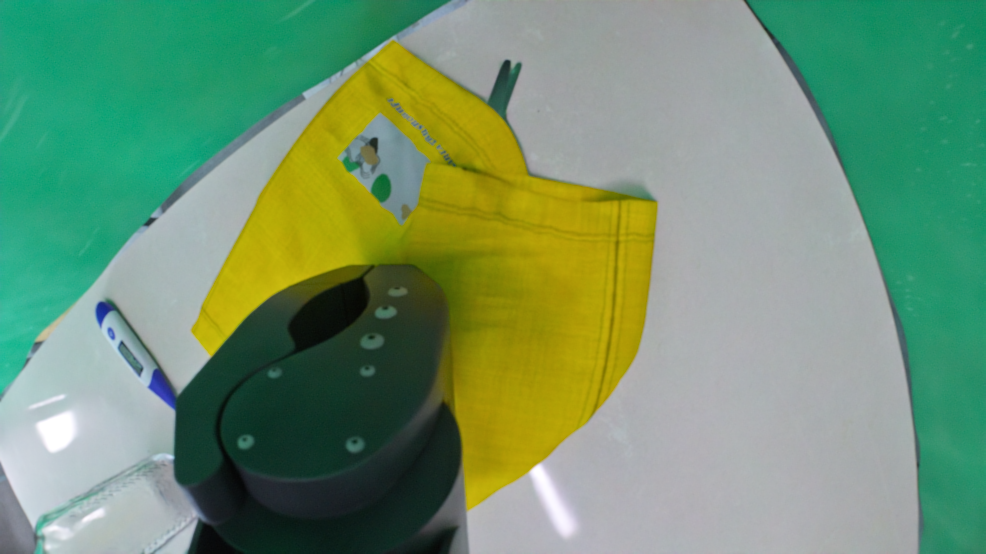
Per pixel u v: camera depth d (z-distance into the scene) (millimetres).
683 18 202
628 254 191
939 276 143
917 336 178
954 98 97
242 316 227
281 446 76
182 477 65
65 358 251
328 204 220
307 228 222
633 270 192
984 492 118
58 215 163
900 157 145
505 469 196
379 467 78
